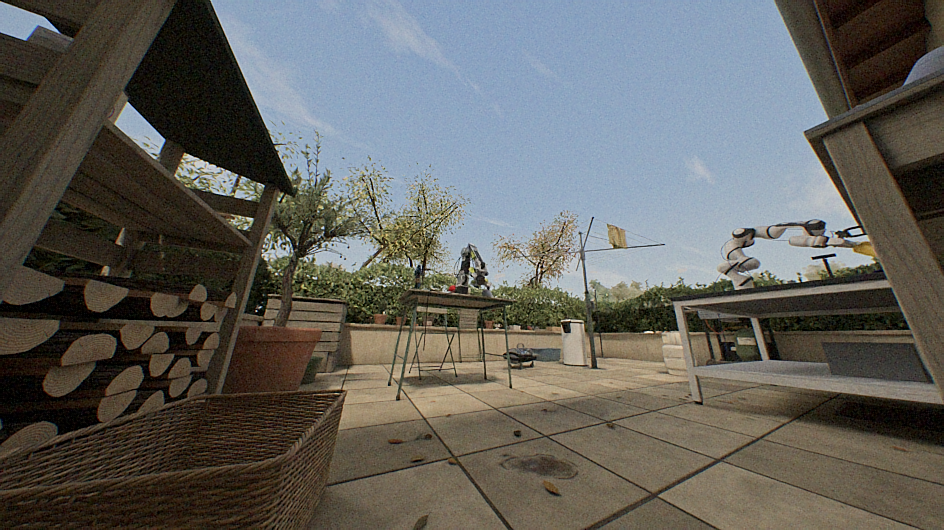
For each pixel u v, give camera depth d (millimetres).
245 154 960
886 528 491
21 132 332
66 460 342
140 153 496
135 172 551
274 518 296
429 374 2405
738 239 2069
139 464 446
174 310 674
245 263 1003
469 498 572
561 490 608
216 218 772
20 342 357
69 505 227
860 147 417
